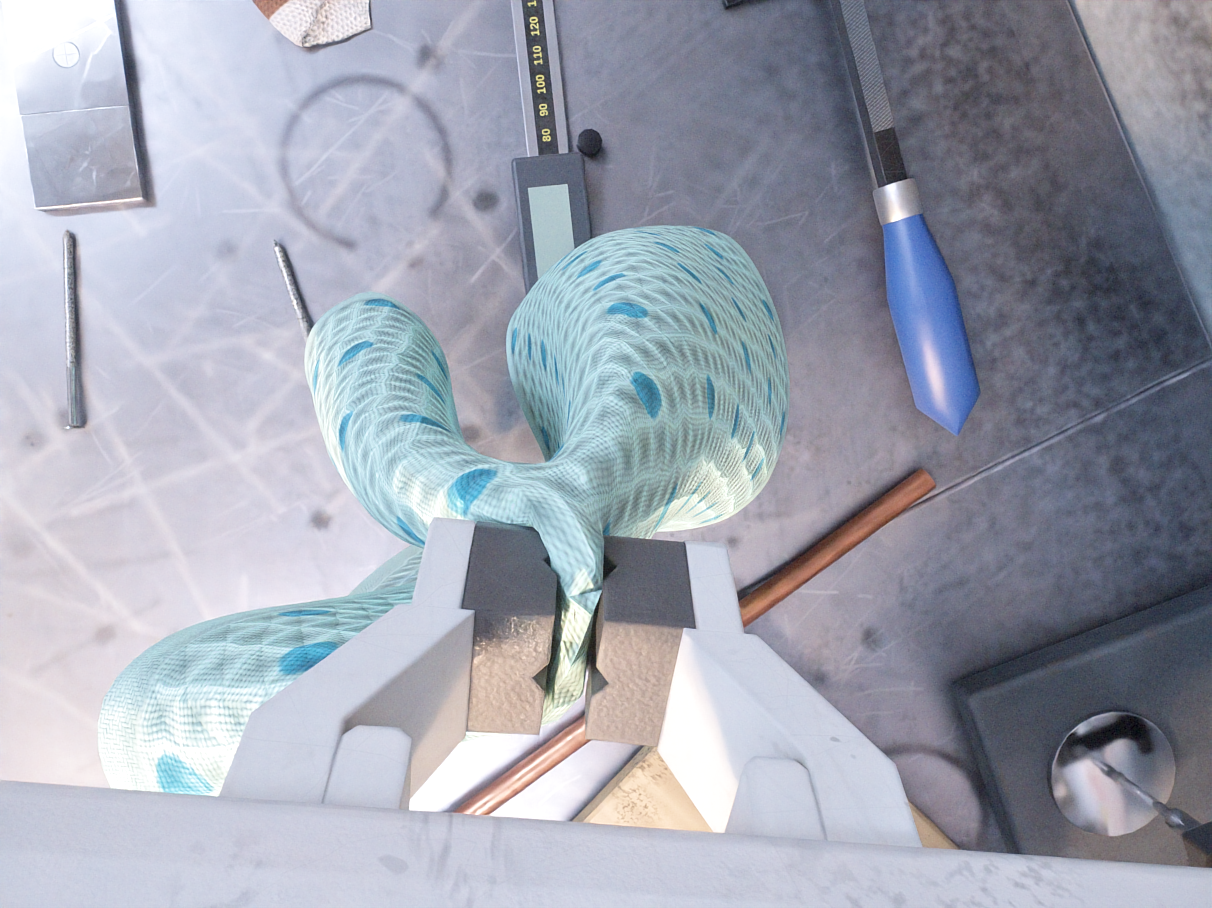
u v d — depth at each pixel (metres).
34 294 0.382
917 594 0.412
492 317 0.393
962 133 0.398
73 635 0.394
